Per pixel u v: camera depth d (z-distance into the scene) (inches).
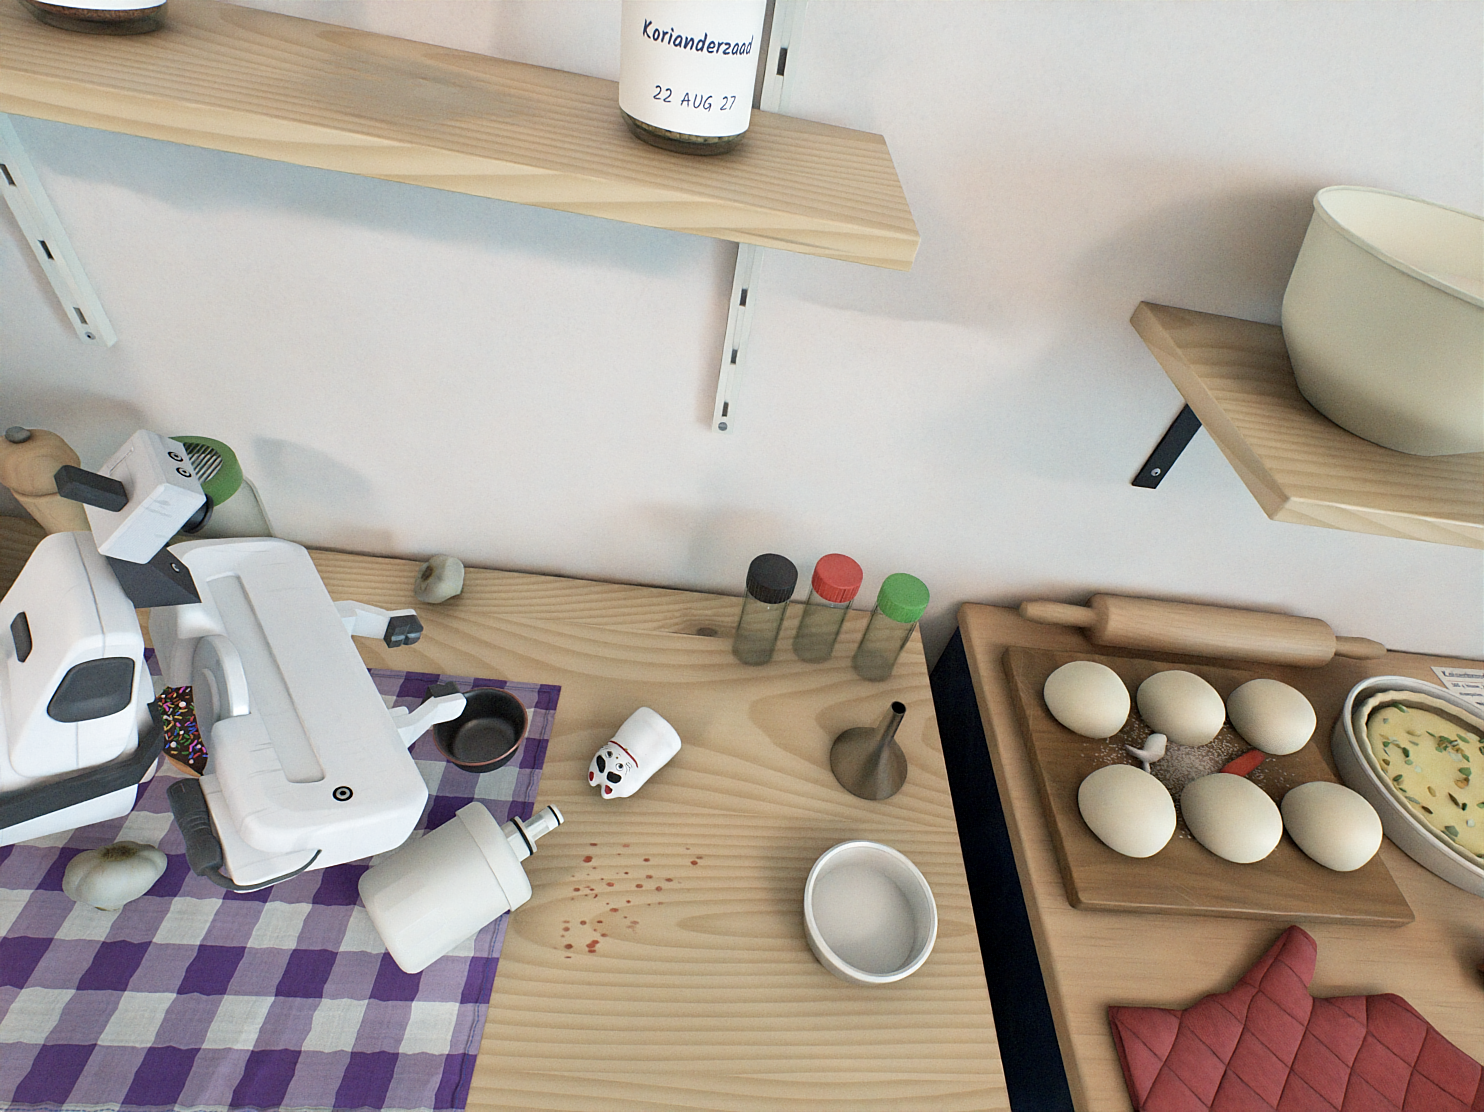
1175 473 26.99
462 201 19.94
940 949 22.19
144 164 19.20
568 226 20.44
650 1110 18.27
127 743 11.97
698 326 22.62
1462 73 18.05
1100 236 20.79
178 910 19.37
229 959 18.84
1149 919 23.20
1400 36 17.50
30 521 26.91
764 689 27.57
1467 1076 20.75
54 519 23.01
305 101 13.21
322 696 14.66
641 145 14.72
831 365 23.64
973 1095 19.73
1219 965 22.58
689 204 13.50
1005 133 18.89
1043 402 24.73
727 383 23.53
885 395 24.47
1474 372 15.06
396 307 22.08
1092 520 28.62
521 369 23.62
